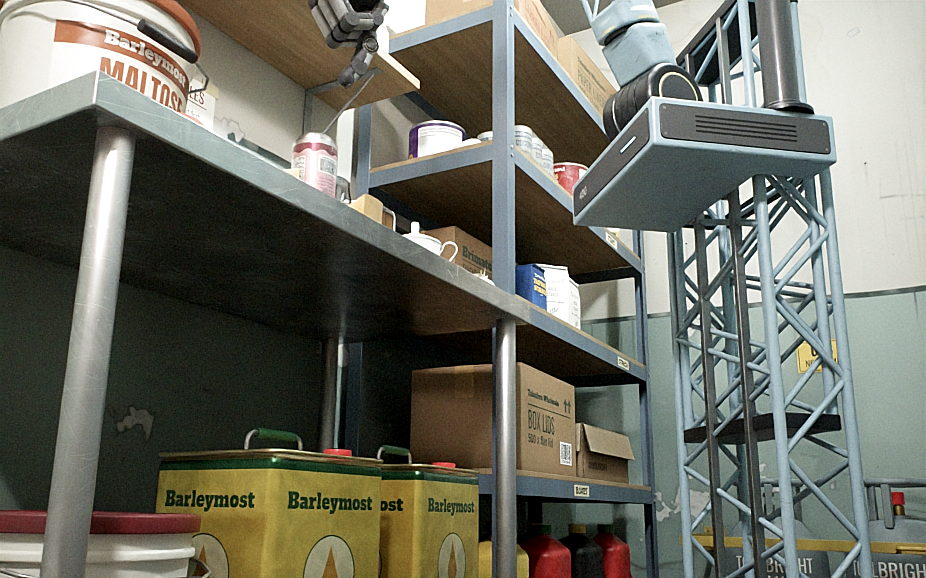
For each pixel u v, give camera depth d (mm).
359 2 1221
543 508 2839
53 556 708
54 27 1014
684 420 1481
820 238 1274
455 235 1926
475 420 1813
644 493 2418
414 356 2204
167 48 1065
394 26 2302
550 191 2011
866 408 2665
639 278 2686
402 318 1587
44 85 999
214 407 1554
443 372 1878
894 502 2388
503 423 1519
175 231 1113
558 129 2530
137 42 1049
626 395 3095
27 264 1251
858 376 2697
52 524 716
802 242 1285
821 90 2962
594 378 2689
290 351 1763
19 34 1026
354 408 1869
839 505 2645
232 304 1506
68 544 713
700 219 1464
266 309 1538
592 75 2547
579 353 2345
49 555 709
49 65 1004
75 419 737
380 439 2023
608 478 2298
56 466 730
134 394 1397
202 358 1541
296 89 1880
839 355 1233
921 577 2202
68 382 747
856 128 2870
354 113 2078
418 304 1477
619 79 1492
